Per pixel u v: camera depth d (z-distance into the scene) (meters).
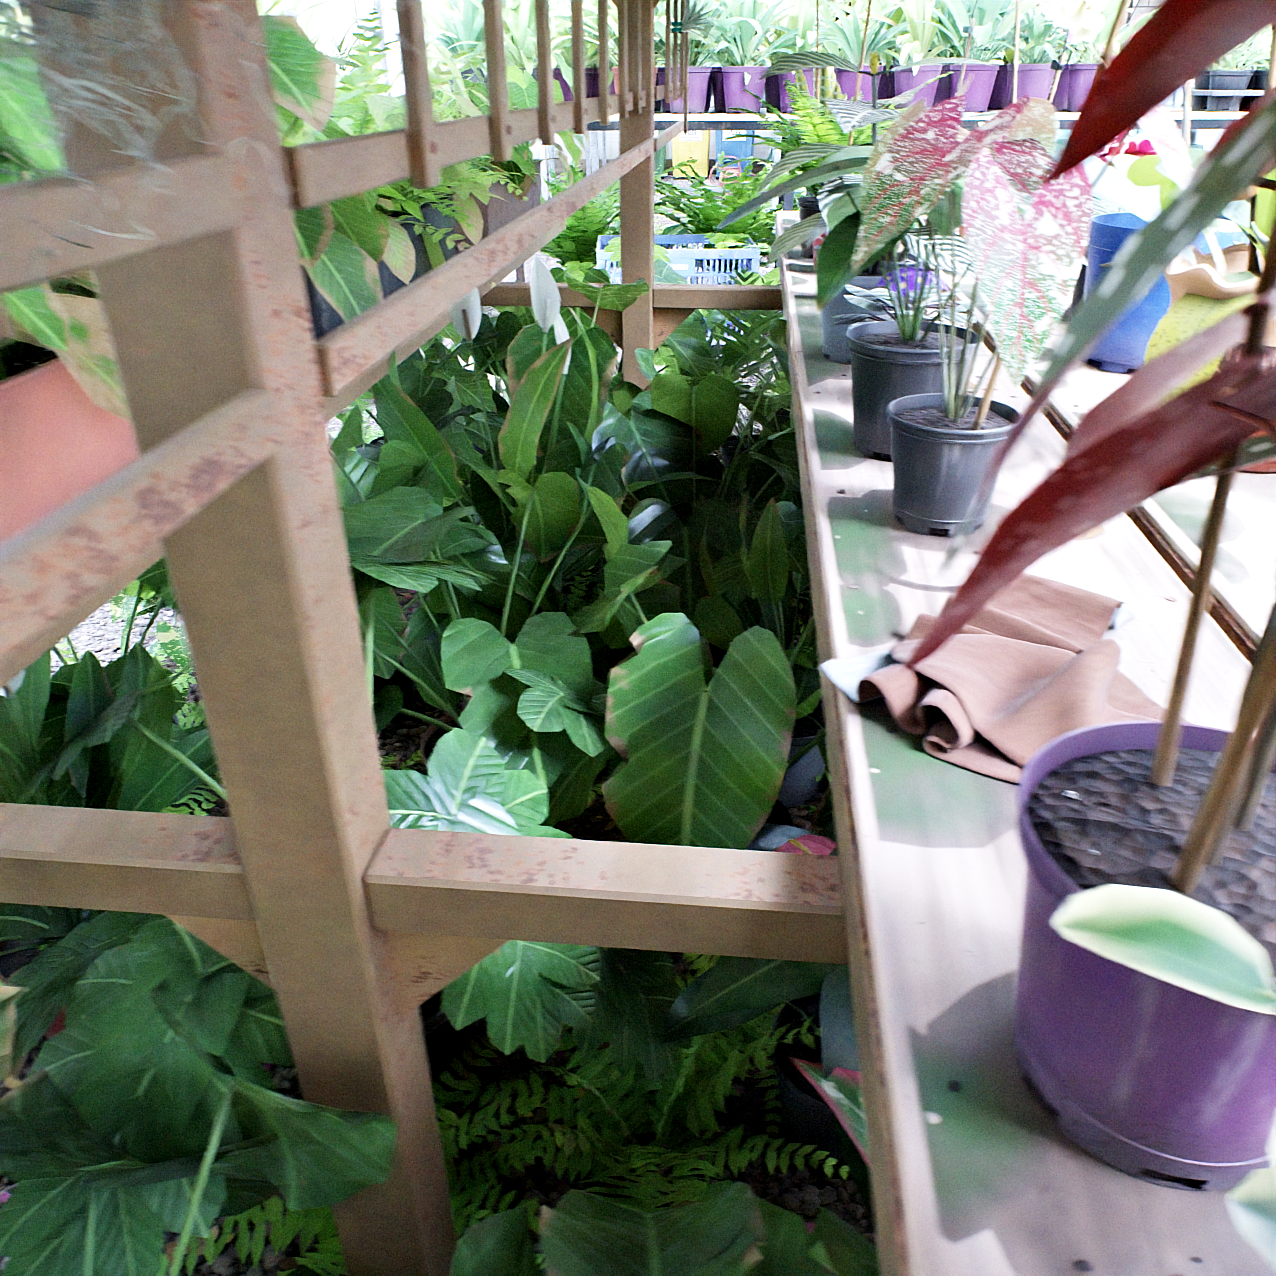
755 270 3.766
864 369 0.920
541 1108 1.034
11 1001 0.507
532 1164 0.983
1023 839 0.327
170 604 1.166
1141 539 0.790
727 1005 0.801
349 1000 0.568
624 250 1.948
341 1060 0.594
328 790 0.495
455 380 2.355
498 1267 0.511
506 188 2.225
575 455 1.454
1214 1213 0.325
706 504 1.483
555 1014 0.703
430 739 1.356
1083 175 0.614
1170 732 0.337
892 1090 0.367
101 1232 0.615
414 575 0.908
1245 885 0.303
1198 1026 0.287
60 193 0.272
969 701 0.549
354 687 0.513
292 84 0.958
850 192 0.956
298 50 0.983
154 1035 0.681
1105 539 0.790
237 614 0.451
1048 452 0.970
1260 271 0.282
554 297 1.396
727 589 1.402
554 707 0.950
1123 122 0.268
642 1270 0.493
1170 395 0.847
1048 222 0.616
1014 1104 0.359
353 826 0.520
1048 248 0.616
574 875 0.533
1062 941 0.314
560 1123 1.024
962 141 0.667
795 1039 0.961
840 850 0.534
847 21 3.267
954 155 0.661
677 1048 0.890
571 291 2.003
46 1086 0.653
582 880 0.530
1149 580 0.726
